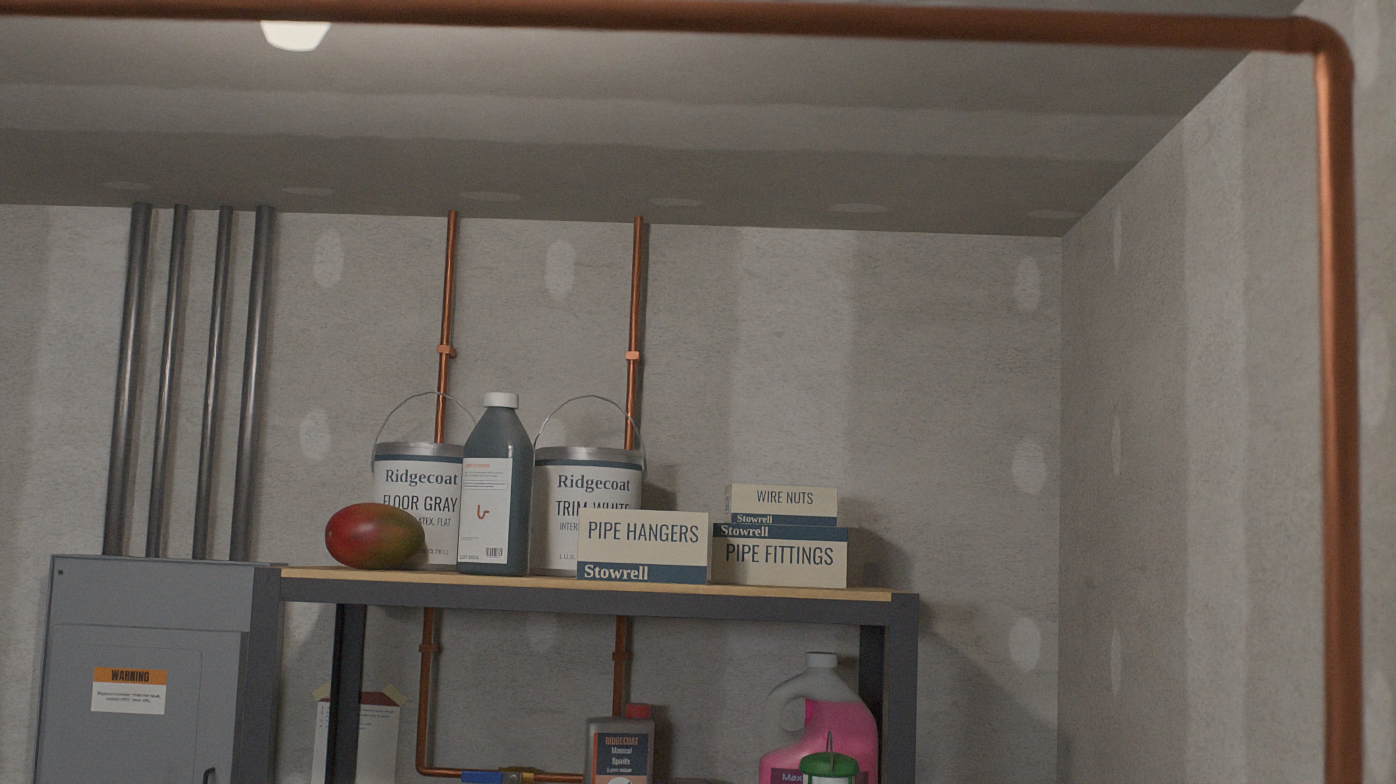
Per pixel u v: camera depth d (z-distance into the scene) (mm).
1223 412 1559
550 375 2383
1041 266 2385
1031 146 1882
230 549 2321
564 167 2077
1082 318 2225
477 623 2336
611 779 2170
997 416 2357
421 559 2109
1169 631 1723
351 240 2419
